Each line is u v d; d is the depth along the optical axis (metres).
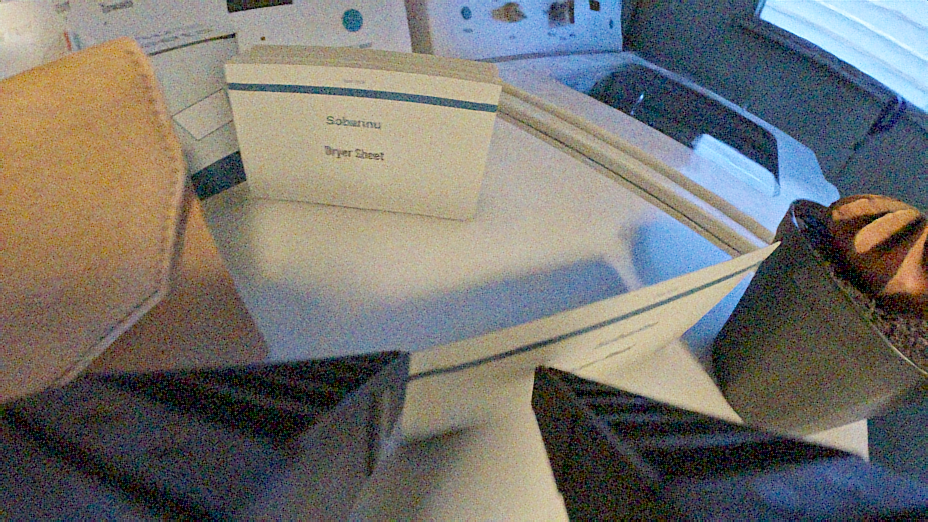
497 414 0.140
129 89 0.055
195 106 0.174
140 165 0.064
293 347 0.154
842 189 1.019
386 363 0.089
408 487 0.121
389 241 0.213
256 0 0.262
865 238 0.102
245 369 0.057
